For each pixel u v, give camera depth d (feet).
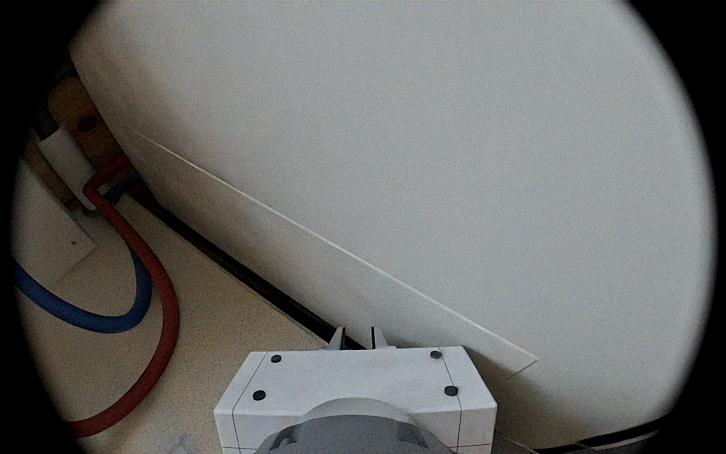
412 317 0.654
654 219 0.242
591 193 0.265
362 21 0.280
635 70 0.184
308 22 0.313
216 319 1.090
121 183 1.389
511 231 0.352
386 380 0.490
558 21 0.194
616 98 0.204
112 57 0.656
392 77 0.305
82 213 1.420
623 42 0.177
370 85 0.327
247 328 1.071
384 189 0.430
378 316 0.775
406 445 0.266
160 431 0.856
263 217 0.755
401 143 0.357
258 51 0.384
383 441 0.266
